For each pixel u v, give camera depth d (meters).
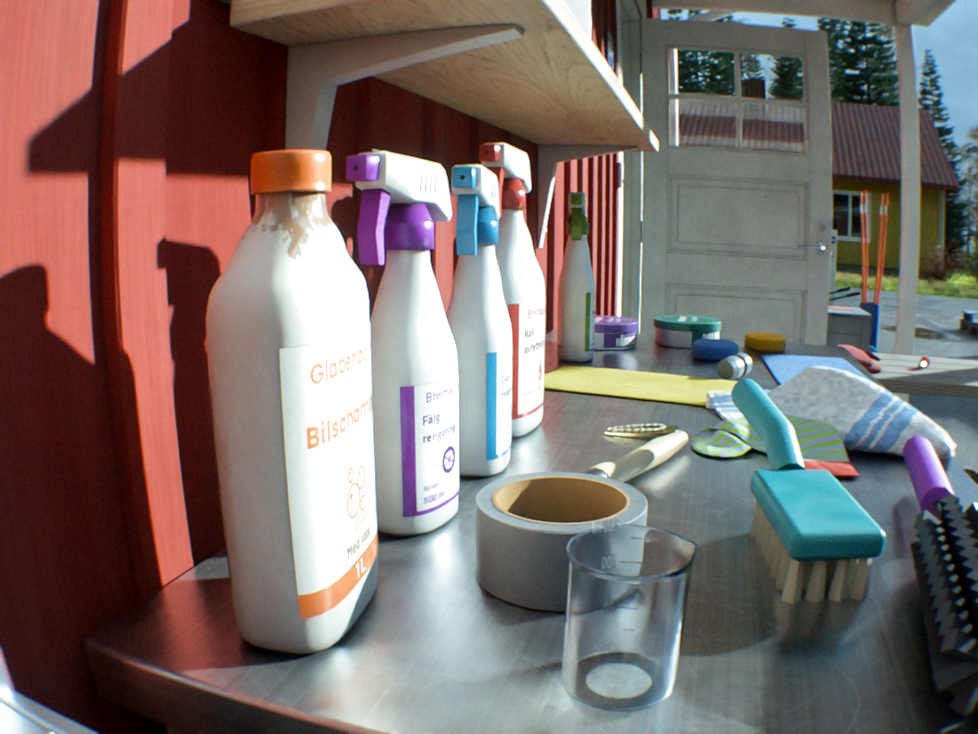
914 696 0.291
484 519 0.420
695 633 0.373
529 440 0.730
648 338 1.364
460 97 0.769
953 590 0.316
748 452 0.684
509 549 0.406
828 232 3.189
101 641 0.343
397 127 0.747
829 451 0.657
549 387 0.945
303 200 0.341
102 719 0.373
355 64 0.495
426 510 0.501
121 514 0.402
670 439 0.664
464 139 0.951
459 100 0.789
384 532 0.503
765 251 3.283
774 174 3.191
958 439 3.696
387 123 0.690
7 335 0.313
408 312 0.481
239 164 0.495
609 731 0.294
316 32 0.468
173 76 0.412
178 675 0.324
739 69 3.126
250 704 0.311
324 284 0.336
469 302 0.600
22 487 0.325
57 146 0.330
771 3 3.486
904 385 1.401
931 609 0.334
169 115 0.415
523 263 0.716
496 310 0.605
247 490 0.331
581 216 1.074
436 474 0.504
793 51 3.049
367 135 0.660
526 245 0.726
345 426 0.361
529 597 0.404
